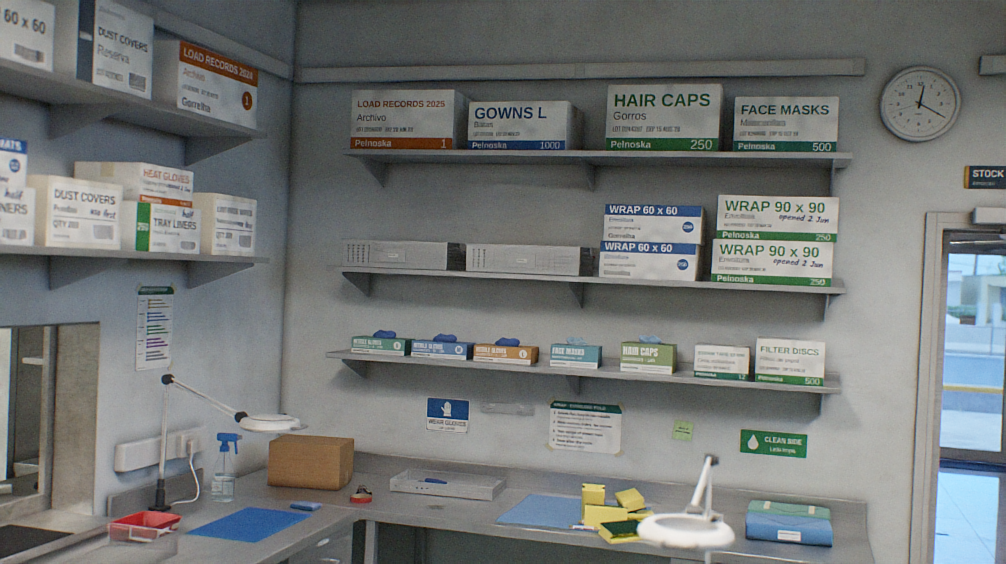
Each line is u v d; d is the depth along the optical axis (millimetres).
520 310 4225
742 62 3928
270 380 4446
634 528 3456
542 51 4196
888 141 3813
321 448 4030
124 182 3077
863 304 3839
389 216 4393
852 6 3849
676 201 4040
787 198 3628
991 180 3709
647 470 4074
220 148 3706
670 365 3839
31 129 3006
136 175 3065
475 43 4280
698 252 3801
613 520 3572
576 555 4158
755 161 3764
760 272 3655
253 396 4312
